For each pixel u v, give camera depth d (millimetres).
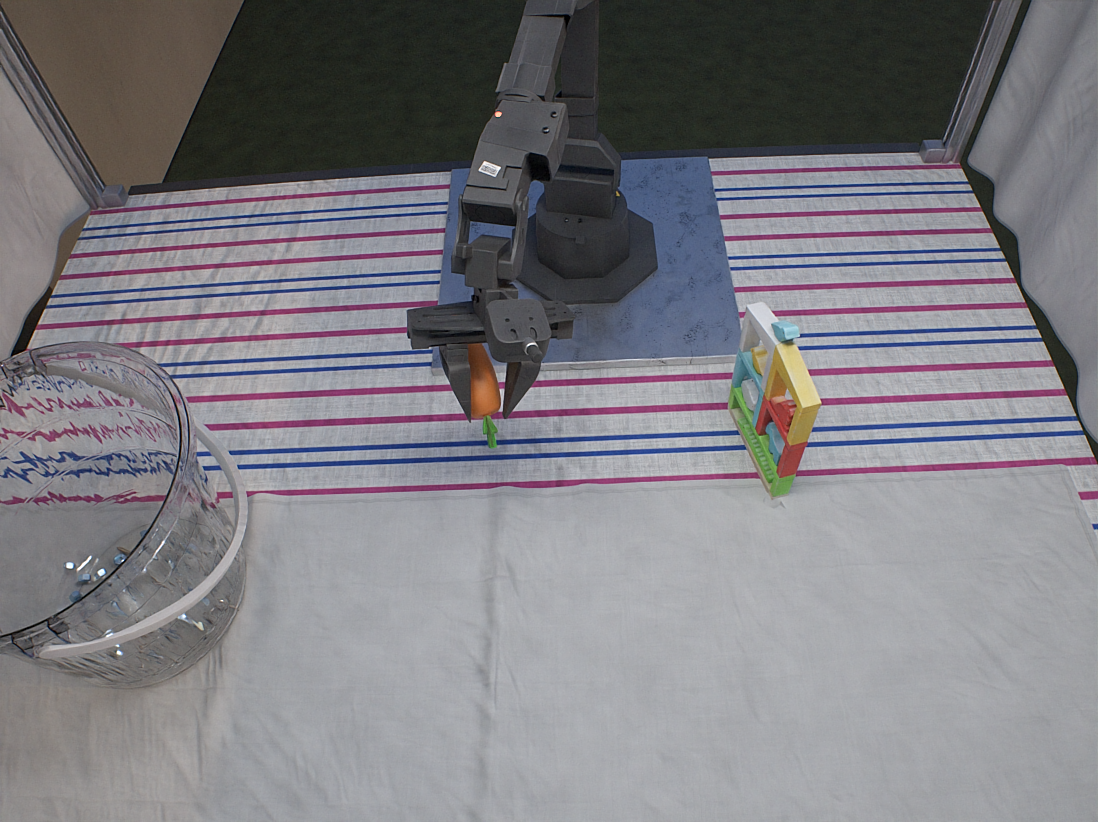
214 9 2906
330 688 827
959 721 773
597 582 879
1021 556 867
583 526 914
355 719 807
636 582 877
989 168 1213
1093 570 852
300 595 888
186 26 2685
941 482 925
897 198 1205
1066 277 1003
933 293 1092
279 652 851
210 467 992
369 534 927
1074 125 976
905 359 1030
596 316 1078
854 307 1085
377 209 1249
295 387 1056
